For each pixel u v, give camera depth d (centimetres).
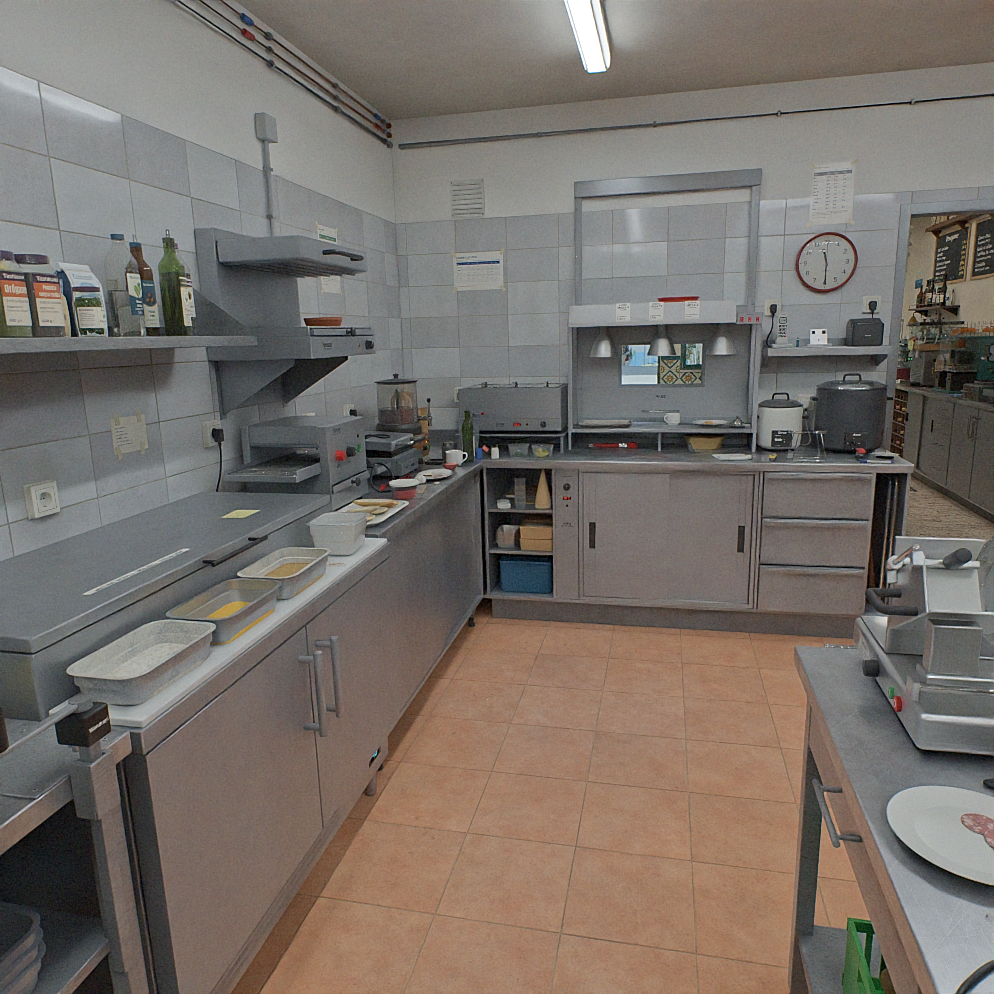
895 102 365.8
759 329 375.7
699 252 401.6
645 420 423.8
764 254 394.8
